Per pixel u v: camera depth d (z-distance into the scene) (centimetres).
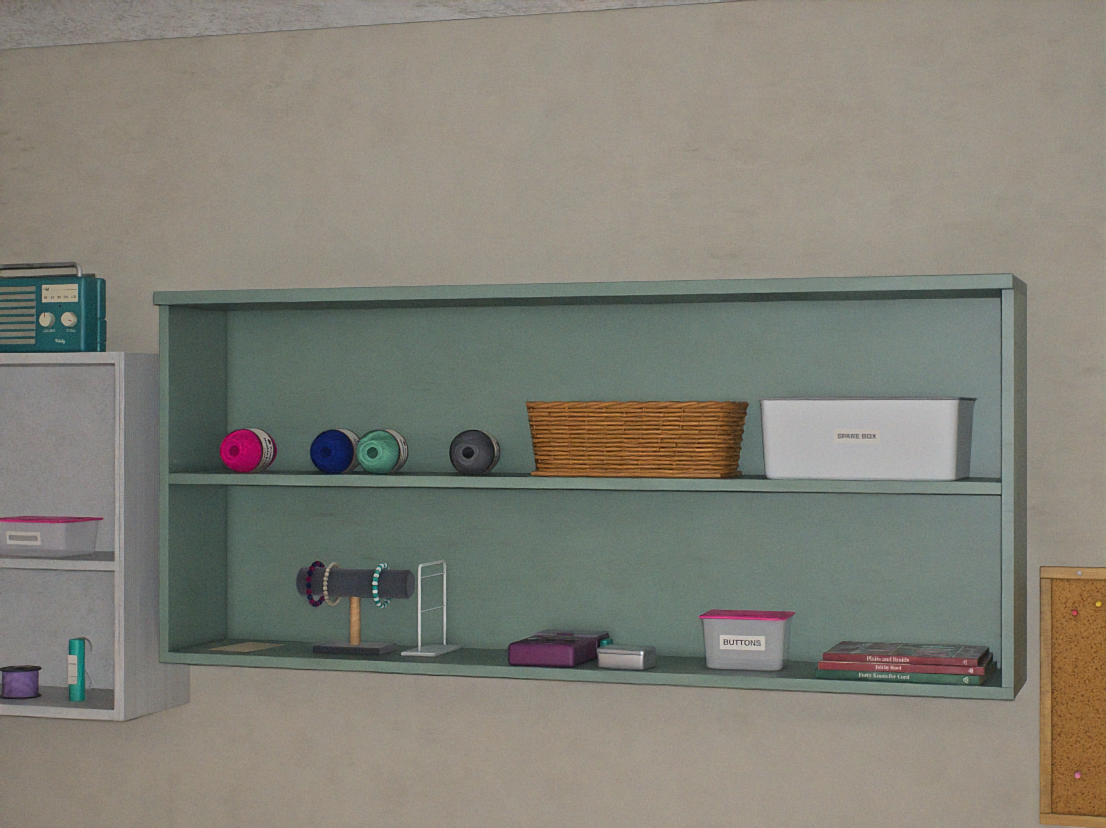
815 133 322.6
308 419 349.2
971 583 313.5
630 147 332.2
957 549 314.2
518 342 337.1
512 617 337.3
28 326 350.3
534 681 337.3
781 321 323.0
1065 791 309.0
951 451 295.7
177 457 336.9
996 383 312.4
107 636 361.8
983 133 314.2
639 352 330.5
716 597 326.3
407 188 344.7
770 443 304.8
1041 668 309.6
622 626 331.3
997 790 313.4
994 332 312.5
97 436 362.5
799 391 322.1
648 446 311.2
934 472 296.4
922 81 317.2
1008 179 313.0
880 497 318.0
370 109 346.9
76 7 360.1
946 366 314.8
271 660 327.9
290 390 350.3
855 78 320.6
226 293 328.4
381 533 344.8
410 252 344.5
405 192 344.8
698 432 308.4
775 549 323.3
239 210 354.8
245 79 354.4
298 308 345.0
